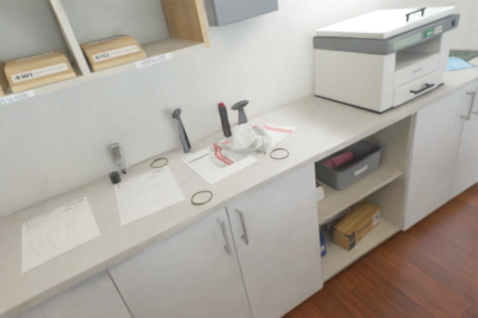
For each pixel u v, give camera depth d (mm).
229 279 1196
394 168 1641
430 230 1850
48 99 1123
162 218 993
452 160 1752
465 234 1788
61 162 1219
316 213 1321
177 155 1359
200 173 1189
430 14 1304
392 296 1545
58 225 1063
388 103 1345
